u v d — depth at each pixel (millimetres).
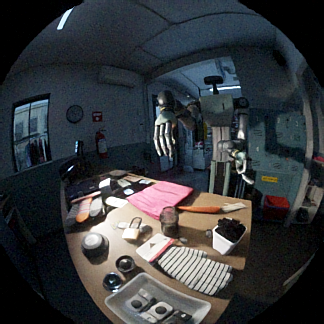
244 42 555
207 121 863
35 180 820
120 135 1921
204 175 3165
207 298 88
